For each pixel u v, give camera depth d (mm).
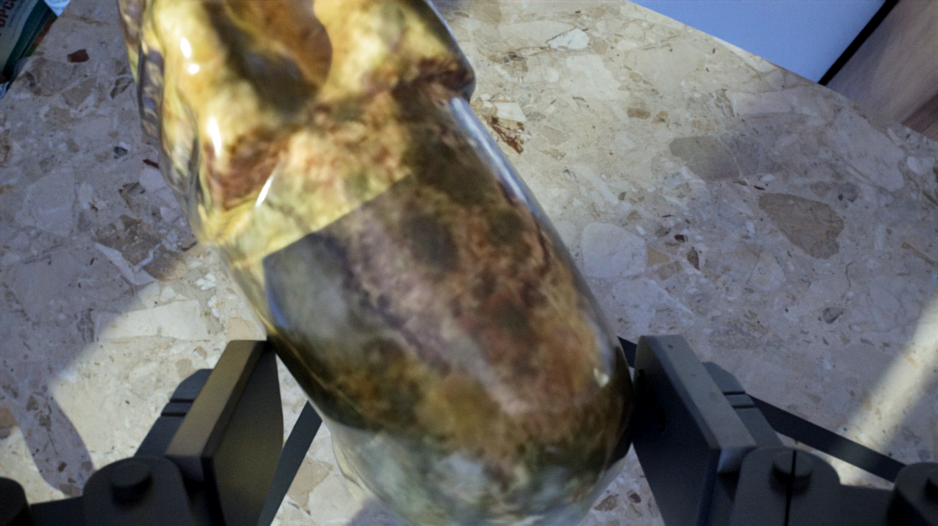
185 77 91
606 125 438
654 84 446
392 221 95
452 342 94
